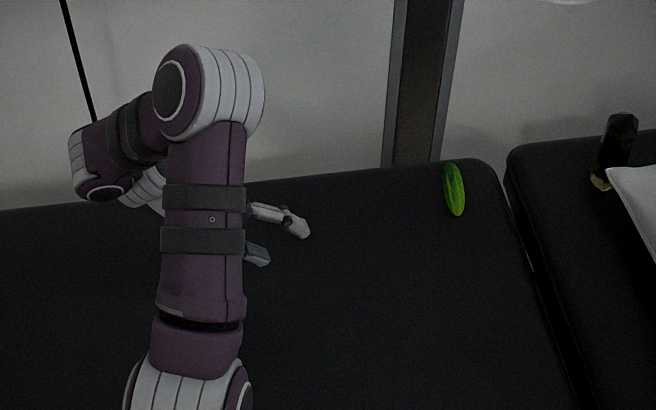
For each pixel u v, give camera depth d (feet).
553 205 3.077
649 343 2.699
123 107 2.001
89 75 3.291
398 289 2.930
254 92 1.755
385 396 2.683
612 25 3.375
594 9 3.304
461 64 3.451
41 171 3.653
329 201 3.188
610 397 2.600
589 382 2.675
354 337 2.823
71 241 3.128
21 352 2.843
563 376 2.699
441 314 2.858
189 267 1.706
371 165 3.847
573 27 3.363
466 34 3.336
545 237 3.010
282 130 3.624
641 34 3.426
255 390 2.723
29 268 3.061
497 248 3.022
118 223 3.171
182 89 1.704
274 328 2.862
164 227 1.770
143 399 1.696
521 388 2.670
